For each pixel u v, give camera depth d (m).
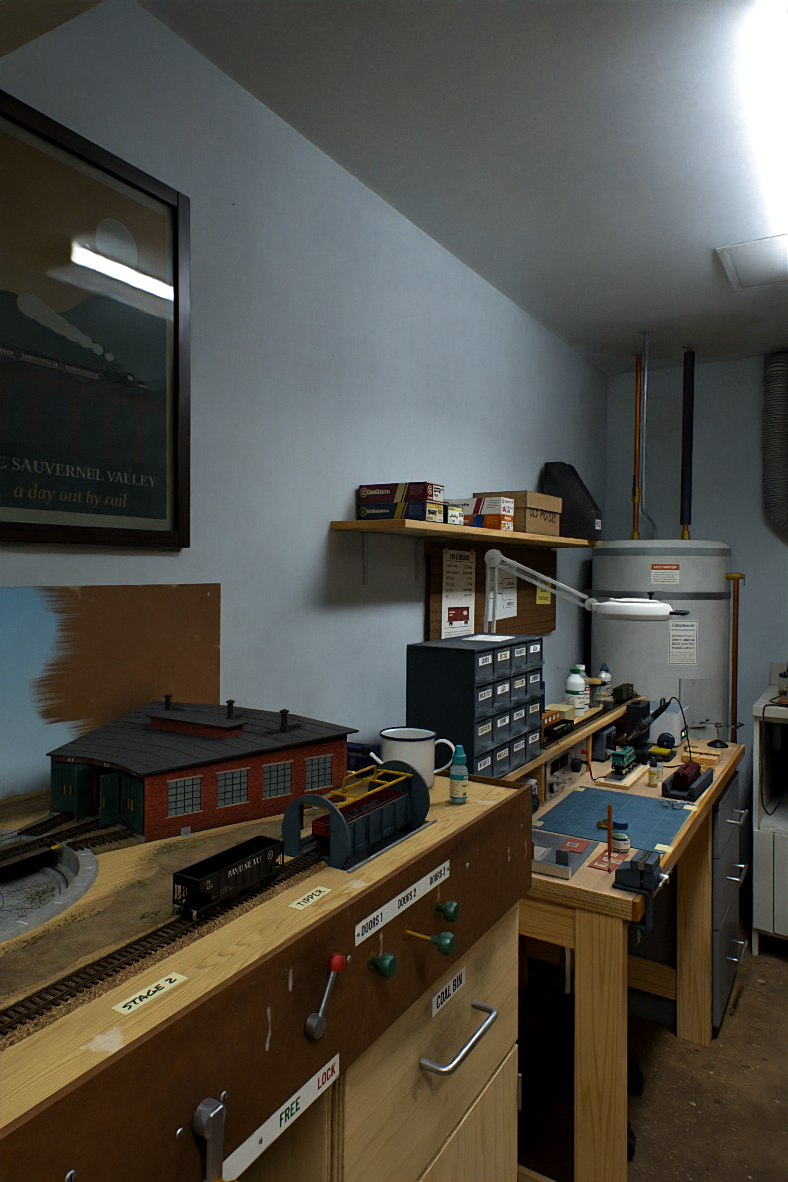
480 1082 1.042
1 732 1.084
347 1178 0.772
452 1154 0.972
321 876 0.827
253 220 1.522
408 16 1.301
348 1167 0.773
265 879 0.778
